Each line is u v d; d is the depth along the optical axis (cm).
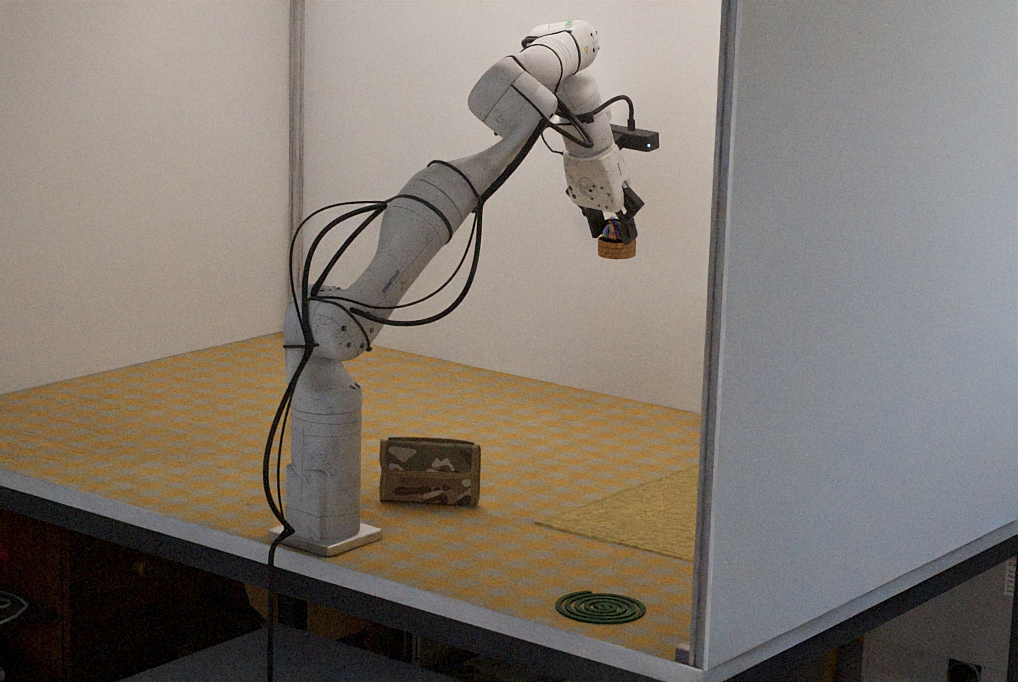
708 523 263.9
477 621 287.8
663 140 377.6
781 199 263.4
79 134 385.5
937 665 398.0
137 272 401.1
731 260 257.0
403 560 303.5
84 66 383.9
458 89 402.0
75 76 382.7
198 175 408.9
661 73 375.7
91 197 389.9
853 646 425.6
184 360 408.2
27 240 380.3
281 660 423.9
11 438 355.5
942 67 289.1
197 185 409.1
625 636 277.9
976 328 308.8
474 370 407.1
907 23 280.1
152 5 393.7
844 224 275.9
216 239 415.1
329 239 426.2
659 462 352.8
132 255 399.5
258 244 423.9
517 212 398.4
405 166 412.2
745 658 275.2
